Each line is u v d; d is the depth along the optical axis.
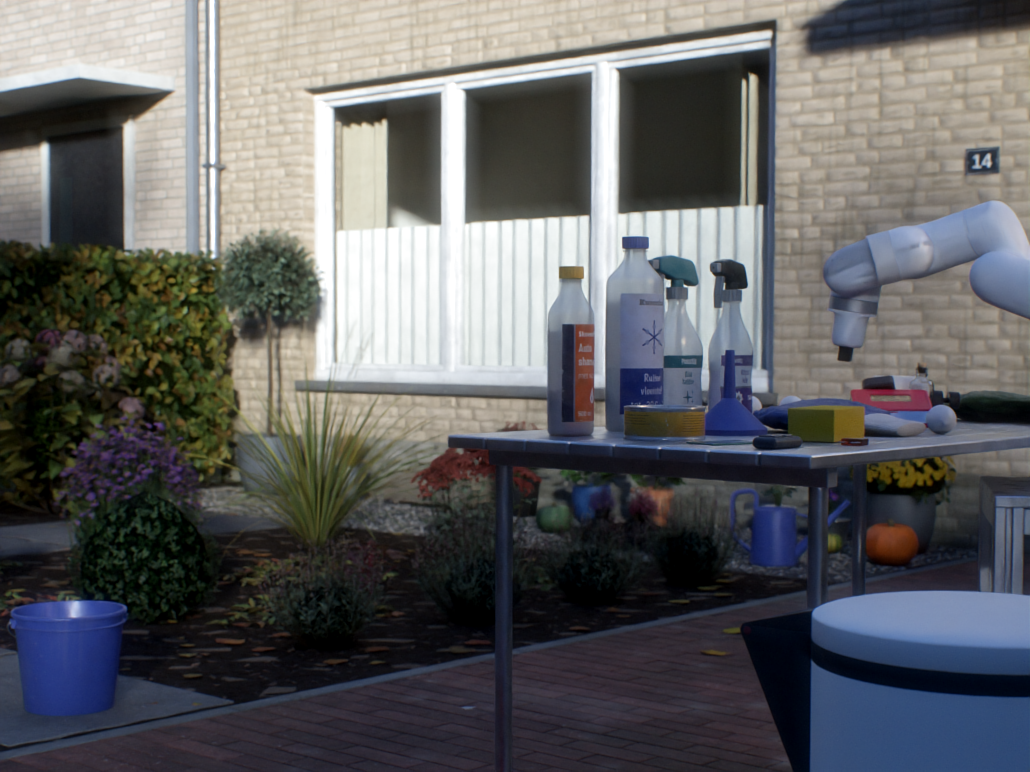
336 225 9.868
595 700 3.981
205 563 5.097
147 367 9.427
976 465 6.929
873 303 2.669
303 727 3.690
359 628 4.706
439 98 11.541
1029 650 1.432
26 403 8.345
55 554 6.691
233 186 10.083
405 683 4.169
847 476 7.333
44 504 8.229
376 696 4.014
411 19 9.038
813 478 2.054
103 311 9.153
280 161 9.789
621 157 10.759
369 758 3.417
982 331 6.890
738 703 3.949
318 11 9.528
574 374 2.339
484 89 11.199
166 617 5.177
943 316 7.005
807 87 7.409
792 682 1.660
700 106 10.337
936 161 7.008
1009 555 2.359
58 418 8.205
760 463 2.033
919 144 7.056
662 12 7.923
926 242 2.572
